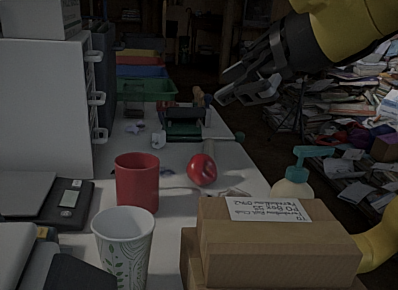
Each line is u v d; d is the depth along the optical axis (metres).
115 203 0.694
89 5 4.525
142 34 3.188
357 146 2.487
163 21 3.967
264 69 0.430
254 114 3.991
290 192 0.530
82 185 0.709
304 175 0.522
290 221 0.431
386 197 2.044
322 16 0.361
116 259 0.428
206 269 0.391
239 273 0.389
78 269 0.356
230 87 0.473
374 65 3.334
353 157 2.387
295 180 0.527
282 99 3.941
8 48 0.616
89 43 0.820
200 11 6.235
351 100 3.439
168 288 0.501
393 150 2.250
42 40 0.618
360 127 2.599
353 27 0.351
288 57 0.402
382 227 0.734
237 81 0.459
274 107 3.852
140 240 0.419
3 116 0.674
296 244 0.393
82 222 0.604
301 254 0.379
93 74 0.857
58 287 0.322
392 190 2.007
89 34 0.777
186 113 0.940
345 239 0.406
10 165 0.727
